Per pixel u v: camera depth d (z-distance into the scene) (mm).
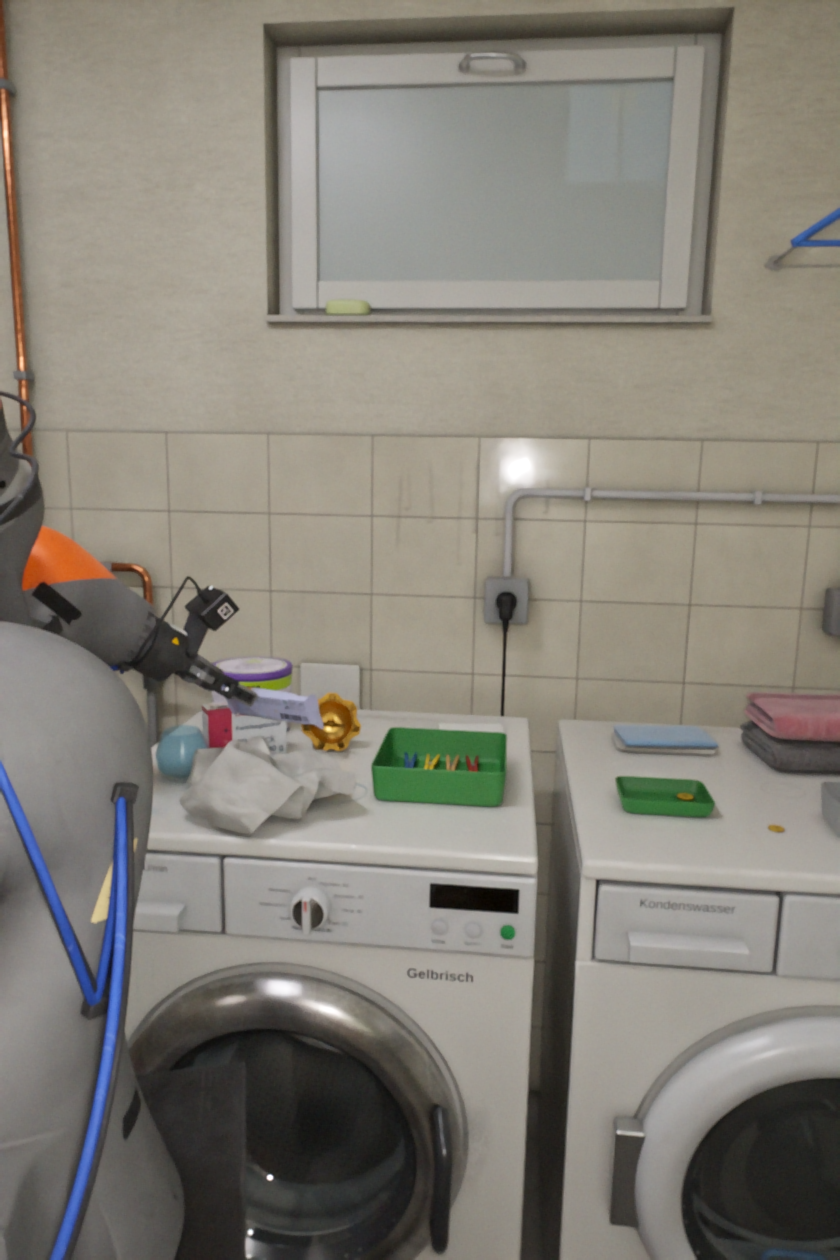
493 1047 1014
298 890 998
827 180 1416
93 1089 531
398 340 1535
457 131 1517
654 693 1596
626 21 1436
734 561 1537
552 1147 1255
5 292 1593
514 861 965
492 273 1554
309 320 1530
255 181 1511
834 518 1506
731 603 1551
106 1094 414
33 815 473
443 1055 1023
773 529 1520
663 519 1537
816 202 1424
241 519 1619
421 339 1530
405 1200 1024
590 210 1518
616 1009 989
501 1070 1019
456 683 1633
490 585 1546
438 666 1630
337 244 1573
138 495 1631
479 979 1000
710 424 1505
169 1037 1004
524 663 1612
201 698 1693
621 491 1519
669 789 1159
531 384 1524
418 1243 1020
